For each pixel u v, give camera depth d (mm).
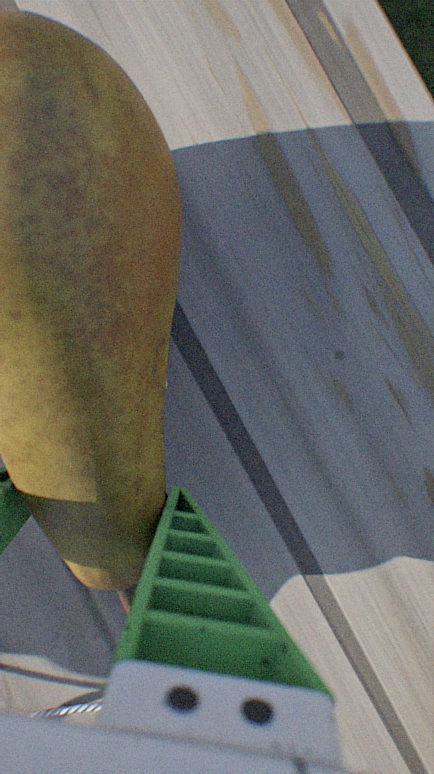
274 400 173
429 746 170
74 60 111
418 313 169
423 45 1042
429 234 169
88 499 131
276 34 172
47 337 115
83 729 60
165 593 105
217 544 127
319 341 172
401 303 168
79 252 111
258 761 59
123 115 115
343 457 171
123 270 117
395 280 168
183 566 117
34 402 121
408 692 170
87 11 177
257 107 171
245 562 174
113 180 111
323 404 172
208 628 94
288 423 173
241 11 173
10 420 124
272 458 173
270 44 172
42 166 104
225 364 174
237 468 174
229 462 174
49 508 133
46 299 112
